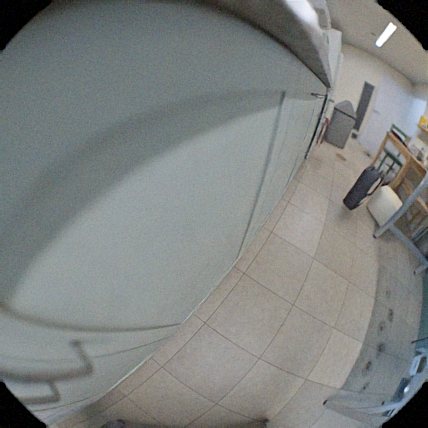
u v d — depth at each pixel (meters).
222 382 0.435
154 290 0.174
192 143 0.103
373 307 0.549
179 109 0.077
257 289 0.731
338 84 1.869
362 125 2.100
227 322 0.632
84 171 0.053
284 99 0.178
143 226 0.106
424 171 0.491
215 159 0.138
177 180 0.112
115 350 0.145
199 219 0.176
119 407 0.247
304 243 0.888
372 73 1.032
